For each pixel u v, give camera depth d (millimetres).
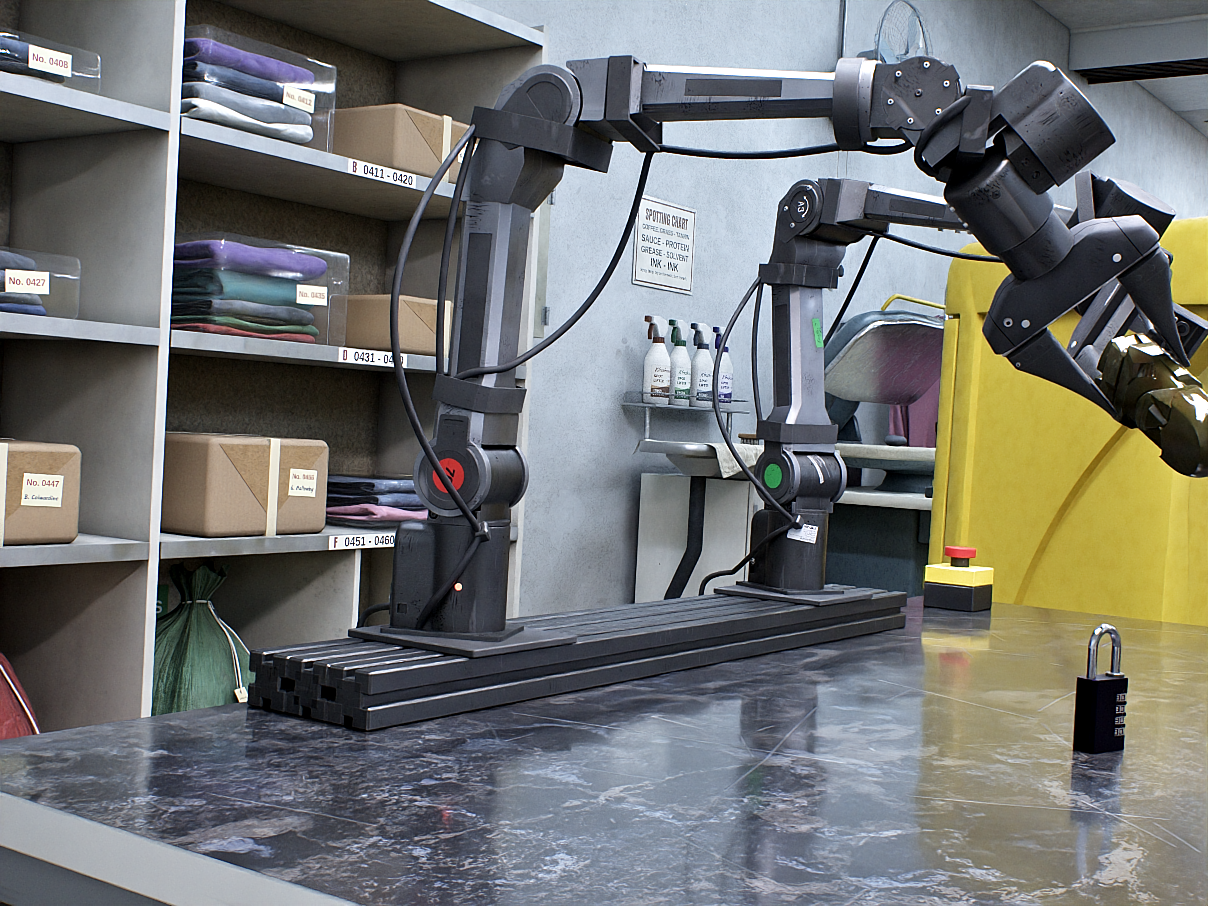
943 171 1036
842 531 4926
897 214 1492
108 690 2571
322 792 835
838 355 4779
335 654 1063
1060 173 1000
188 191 3088
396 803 820
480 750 963
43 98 2304
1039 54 7221
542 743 993
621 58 1079
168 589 3098
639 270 4479
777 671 1349
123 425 2560
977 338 2692
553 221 4125
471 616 1135
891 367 5096
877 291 5863
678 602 1507
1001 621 1827
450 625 1135
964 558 1943
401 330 3018
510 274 1143
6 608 2744
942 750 1040
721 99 1074
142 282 2538
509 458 1168
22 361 2728
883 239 5883
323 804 810
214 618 2853
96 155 2615
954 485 2724
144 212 2538
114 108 2410
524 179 1126
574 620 1317
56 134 2633
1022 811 878
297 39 3310
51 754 890
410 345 3043
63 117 2469
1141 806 906
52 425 2674
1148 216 1278
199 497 2649
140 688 2523
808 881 717
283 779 860
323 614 2983
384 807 811
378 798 829
